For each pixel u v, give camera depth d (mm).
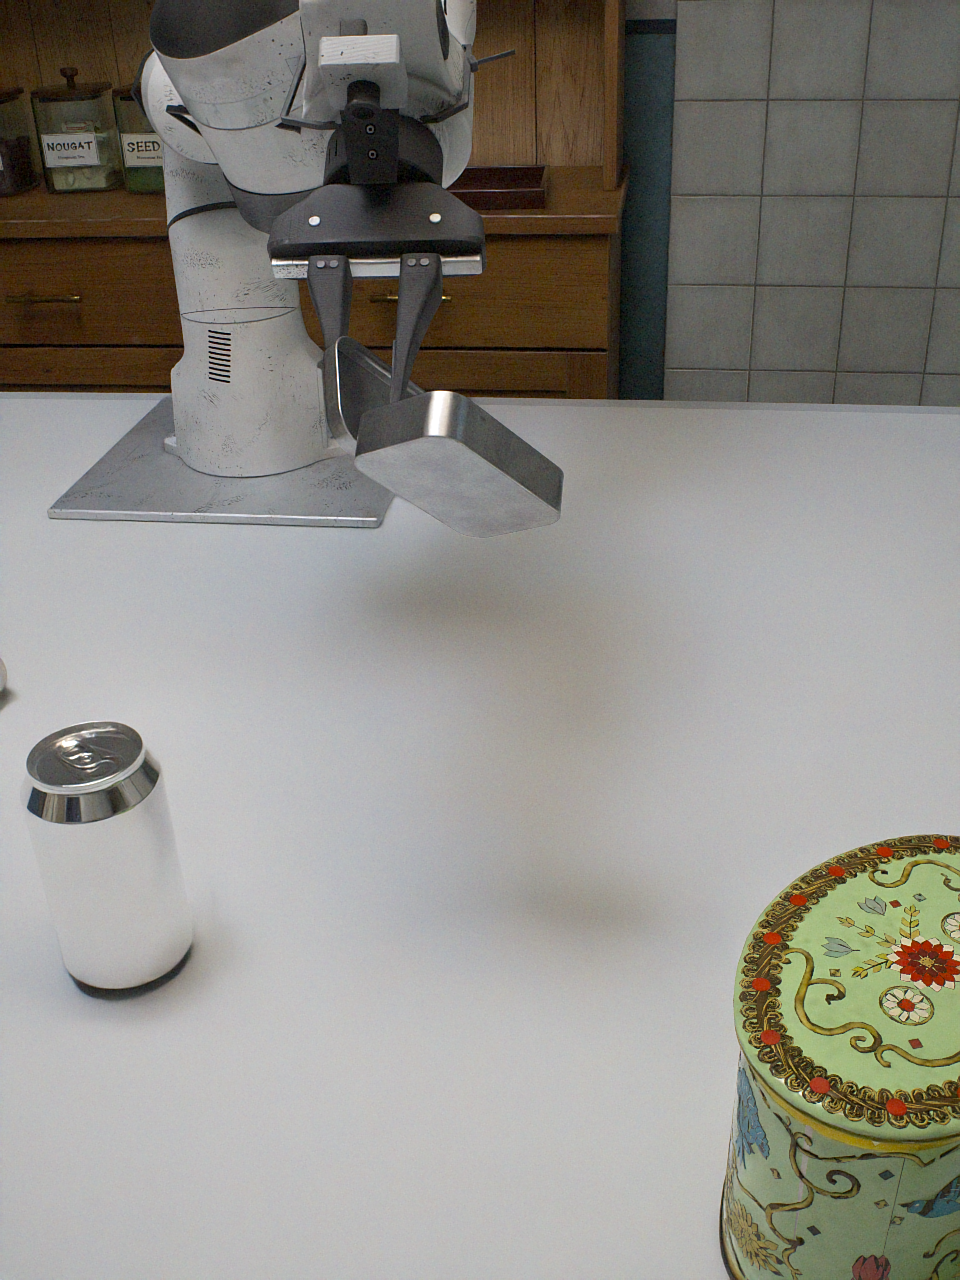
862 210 2082
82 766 586
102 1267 499
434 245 606
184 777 787
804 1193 426
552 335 1877
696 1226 507
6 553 1076
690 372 2262
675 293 2196
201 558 1054
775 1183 436
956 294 2126
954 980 442
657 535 1062
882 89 1987
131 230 1874
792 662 880
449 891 688
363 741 814
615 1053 586
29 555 1071
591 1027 601
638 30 2003
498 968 636
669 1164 533
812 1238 433
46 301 1918
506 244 1820
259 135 711
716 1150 538
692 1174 528
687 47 1999
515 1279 489
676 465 1191
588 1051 588
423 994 623
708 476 1166
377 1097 569
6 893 697
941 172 2034
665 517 1092
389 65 553
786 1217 438
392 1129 553
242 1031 605
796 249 2129
